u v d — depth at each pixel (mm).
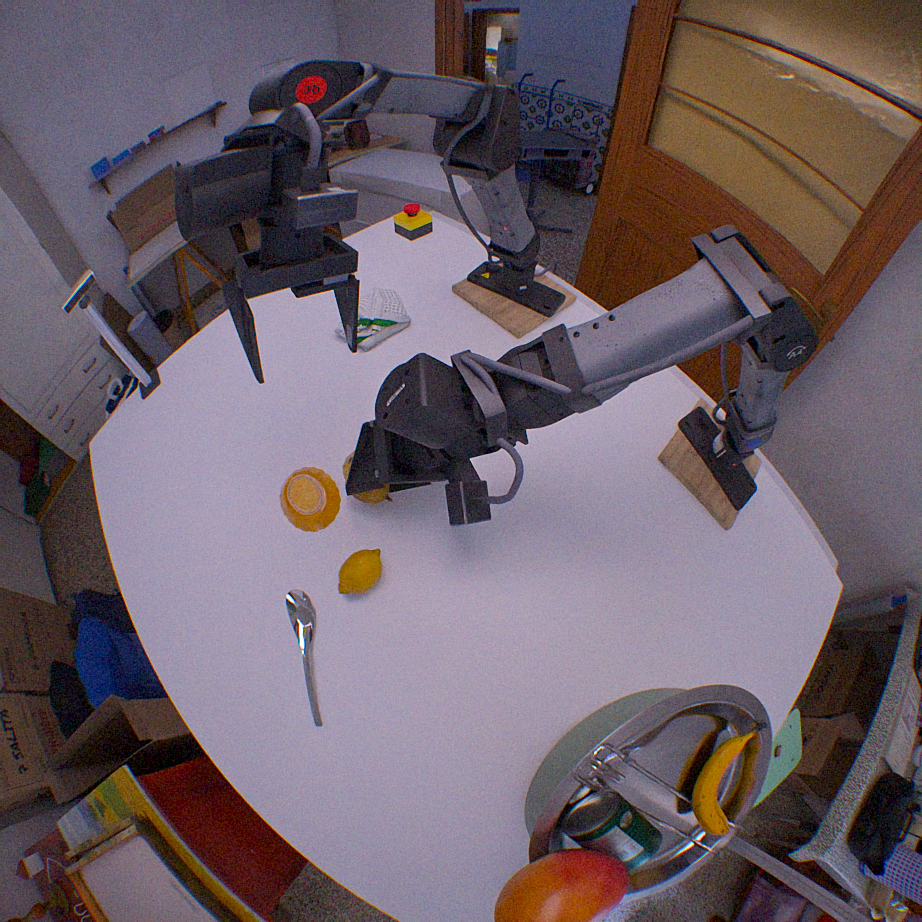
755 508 521
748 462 538
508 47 2364
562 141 1541
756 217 578
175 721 631
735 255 187
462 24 677
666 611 459
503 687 425
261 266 255
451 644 448
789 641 414
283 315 683
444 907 241
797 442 1008
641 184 843
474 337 649
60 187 514
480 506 382
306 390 602
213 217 165
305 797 337
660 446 567
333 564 488
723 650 426
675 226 854
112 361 1301
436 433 324
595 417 586
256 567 480
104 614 859
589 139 1933
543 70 1689
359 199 1337
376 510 520
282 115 138
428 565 491
